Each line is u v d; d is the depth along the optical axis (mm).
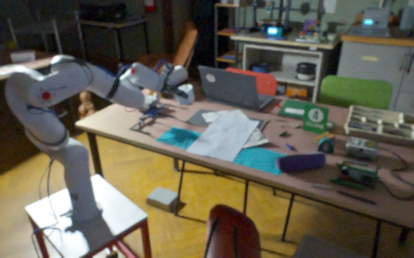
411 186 1182
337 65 3537
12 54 2569
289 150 1404
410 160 1328
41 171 2572
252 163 1317
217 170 1375
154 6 4196
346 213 2118
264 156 1361
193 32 3521
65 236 1225
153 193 2214
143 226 1319
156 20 4402
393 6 3094
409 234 1961
